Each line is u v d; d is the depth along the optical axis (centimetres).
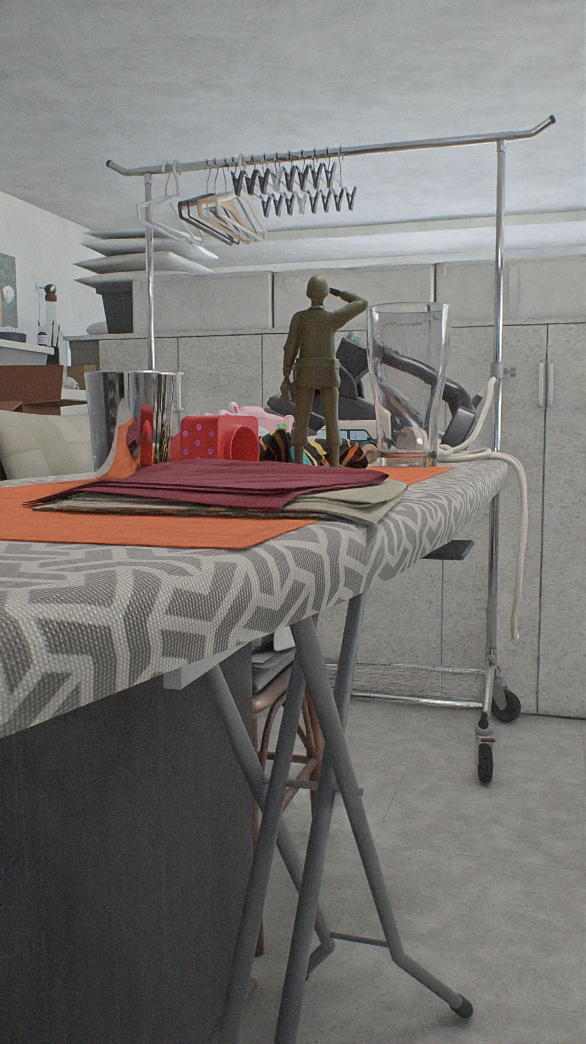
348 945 152.0
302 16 245.5
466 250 569.1
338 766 83.8
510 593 271.8
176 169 257.7
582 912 162.1
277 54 270.4
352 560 35.7
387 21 248.6
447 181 410.1
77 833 86.5
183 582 25.4
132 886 98.6
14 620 20.1
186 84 293.8
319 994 138.8
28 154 368.0
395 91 300.4
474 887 171.2
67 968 85.4
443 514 50.2
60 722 82.9
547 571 268.0
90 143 354.2
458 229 483.2
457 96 305.0
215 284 291.7
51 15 244.3
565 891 169.5
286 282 284.9
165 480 44.5
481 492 70.5
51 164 382.0
